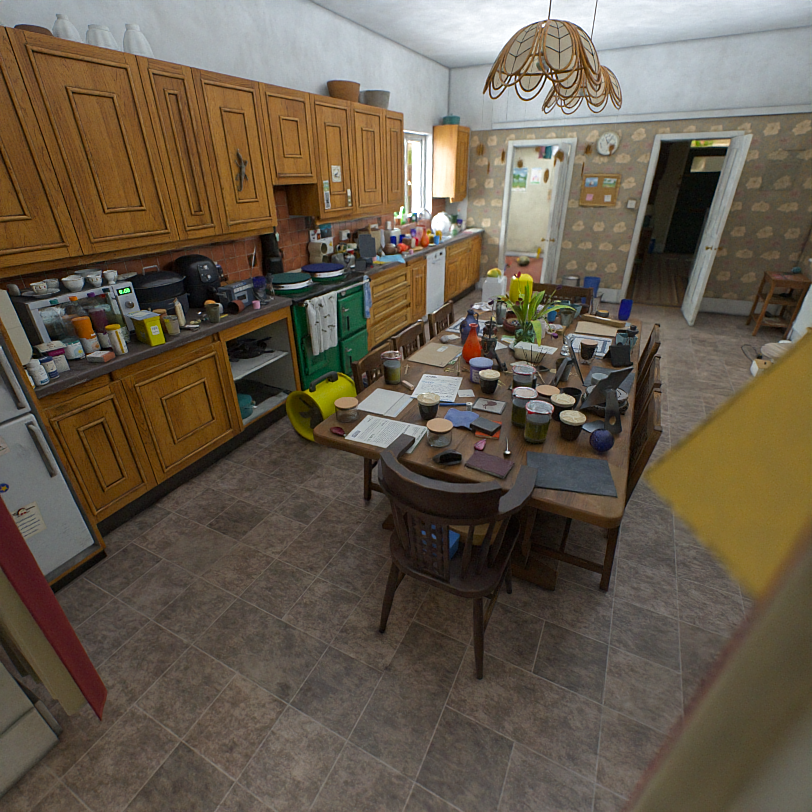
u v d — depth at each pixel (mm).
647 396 1983
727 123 4963
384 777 1396
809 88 4571
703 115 5008
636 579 2055
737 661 279
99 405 2123
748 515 423
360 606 1947
